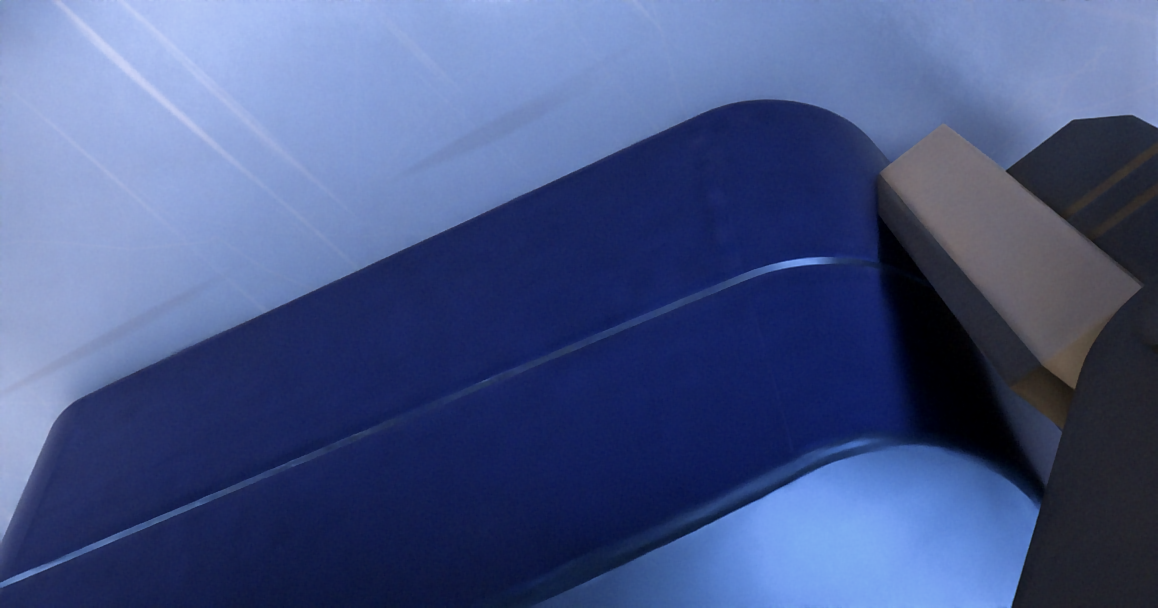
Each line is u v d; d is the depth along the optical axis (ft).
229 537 0.282
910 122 0.321
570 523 0.231
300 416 0.305
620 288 0.278
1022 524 0.215
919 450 0.213
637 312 0.269
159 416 0.341
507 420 0.263
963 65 0.313
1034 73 0.313
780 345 0.239
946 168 0.269
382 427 0.285
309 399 0.309
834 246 0.261
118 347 0.373
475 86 0.326
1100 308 0.188
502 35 0.319
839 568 0.217
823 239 0.263
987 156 0.304
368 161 0.338
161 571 0.285
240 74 0.330
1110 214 0.237
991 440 0.217
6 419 0.388
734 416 0.230
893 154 0.325
